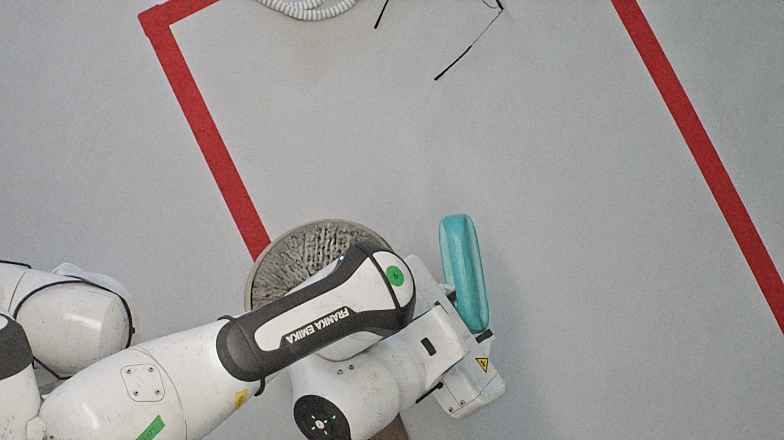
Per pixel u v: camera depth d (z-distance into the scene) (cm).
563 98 177.6
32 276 138.0
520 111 177.3
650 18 179.0
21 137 176.4
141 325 173.6
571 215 175.7
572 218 175.6
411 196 175.8
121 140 176.5
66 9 178.6
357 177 176.1
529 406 172.7
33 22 178.3
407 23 178.6
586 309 174.2
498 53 178.2
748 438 172.3
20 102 177.0
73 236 174.9
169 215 175.3
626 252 175.2
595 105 177.5
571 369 173.3
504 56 178.2
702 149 176.9
